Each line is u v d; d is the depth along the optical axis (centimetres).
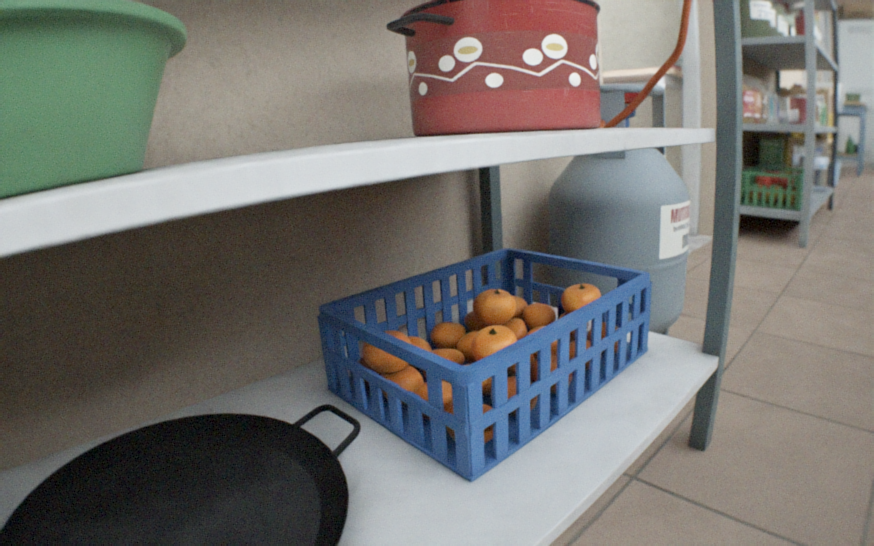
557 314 81.7
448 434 53.8
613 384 62.4
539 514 41.3
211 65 59.6
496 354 46.8
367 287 83.3
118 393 57.3
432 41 52.7
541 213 113.0
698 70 187.9
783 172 235.7
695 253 181.8
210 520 40.8
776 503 56.9
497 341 57.9
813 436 68.9
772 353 98.5
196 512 41.8
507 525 40.4
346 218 78.4
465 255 98.1
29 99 21.6
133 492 43.9
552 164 113.3
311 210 73.9
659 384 61.0
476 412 45.1
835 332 103.7
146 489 44.5
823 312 116.0
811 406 77.0
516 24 48.9
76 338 52.8
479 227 99.6
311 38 68.7
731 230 61.3
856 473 58.3
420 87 56.3
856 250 170.0
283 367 74.4
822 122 214.8
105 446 48.8
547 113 51.9
